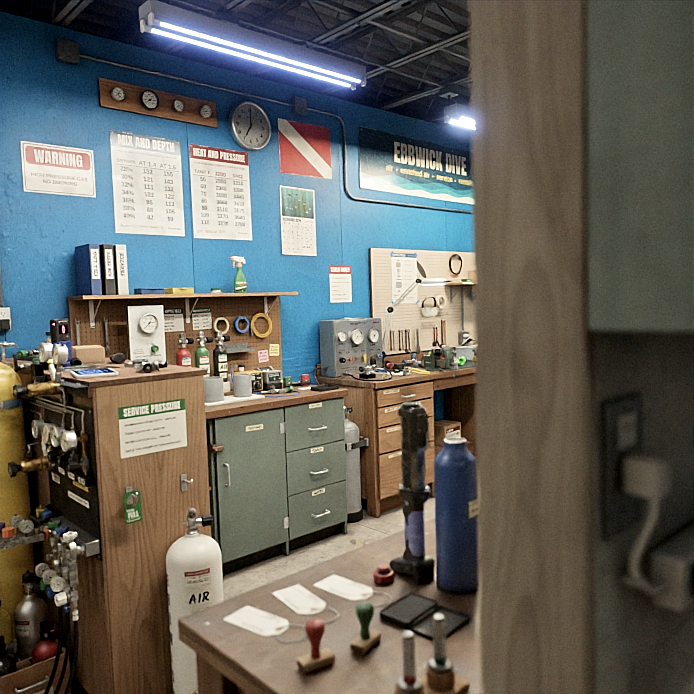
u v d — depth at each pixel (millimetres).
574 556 540
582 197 513
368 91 5570
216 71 3903
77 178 3360
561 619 554
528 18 535
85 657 2252
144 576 2157
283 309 4308
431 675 875
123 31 4108
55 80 3273
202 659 1090
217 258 3950
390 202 4948
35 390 2090
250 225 4104
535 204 543
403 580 1240
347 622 1085
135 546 2132
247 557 3462
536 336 552
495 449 592
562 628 554
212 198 3910
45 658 2229
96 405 2027
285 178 4284
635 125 479
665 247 469
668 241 468
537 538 566
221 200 3953
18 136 3164
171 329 3726
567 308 528
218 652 1015
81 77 3360
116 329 3504
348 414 4302
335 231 4602
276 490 3495
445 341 5392
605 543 561
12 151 3147
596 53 497
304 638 1033
